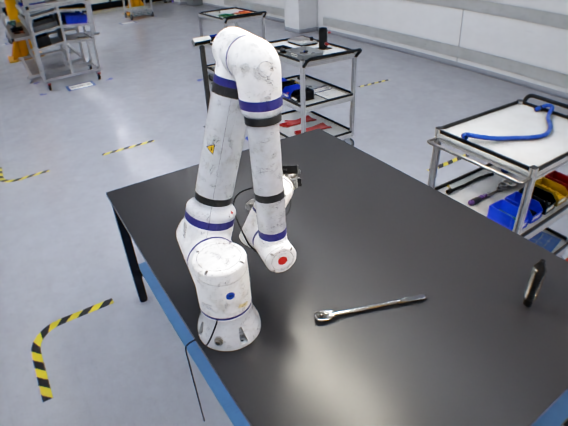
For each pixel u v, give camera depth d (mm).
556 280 1550
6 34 10157
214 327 1301
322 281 1599
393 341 1357
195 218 1352
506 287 1534
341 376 1257
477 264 1645
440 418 1130
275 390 1225
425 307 1472
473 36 6062
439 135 2198
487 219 1889
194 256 1280
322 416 1152
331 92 3860
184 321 1455
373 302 1502
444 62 6625
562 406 1628
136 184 2242
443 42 6518
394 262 1673
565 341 1316
